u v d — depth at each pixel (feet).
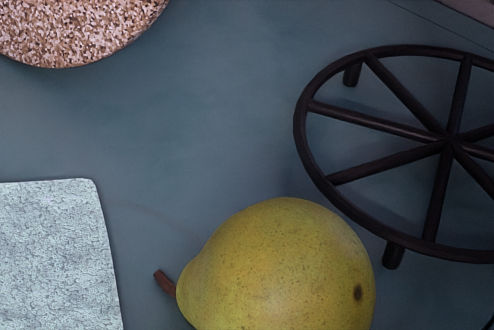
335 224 1.295
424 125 1.685
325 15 1.971
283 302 1.232
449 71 1.865
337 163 1.687
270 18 1.957
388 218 1.604
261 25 1.941
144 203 1.612
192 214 1.598
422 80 1.844
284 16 1.963
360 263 1.280
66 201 1.590
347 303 1.252
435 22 1.969
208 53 1.877
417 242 1.487
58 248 1.523
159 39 1.901
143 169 1.664
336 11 1.981
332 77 1.841
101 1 1.672
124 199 1.616
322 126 1.749
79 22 1.711
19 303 1.450
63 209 1.578
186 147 1.702
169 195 1.625
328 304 1.238
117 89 1.799
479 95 1.820
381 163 1.600
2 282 1.475
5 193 1.596
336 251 1.261
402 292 1.500
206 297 1.292
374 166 1.596
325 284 1.239
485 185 1.580
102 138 1.711
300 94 1.805
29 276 1.484
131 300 1.478
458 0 2.105
